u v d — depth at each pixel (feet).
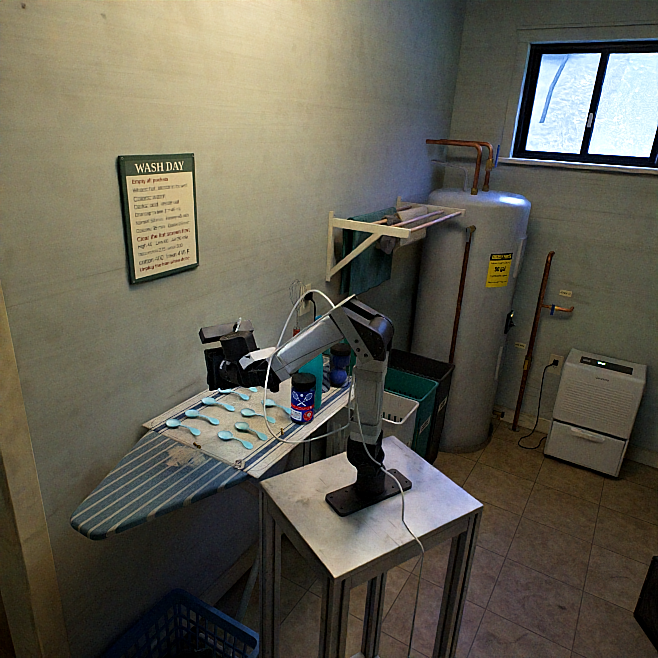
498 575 7.103
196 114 4.496
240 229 5.328
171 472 4.144
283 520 3.693
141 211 4.202
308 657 5.901
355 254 6.699
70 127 3.584
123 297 4.283
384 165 7.764
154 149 4.210
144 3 3.845
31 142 3.389
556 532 7.915
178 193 4.486
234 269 5.391
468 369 9.127
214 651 5.462
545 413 10.383
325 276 7.026
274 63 5.193
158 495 3.890
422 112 8.489
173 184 4.417
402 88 7.687
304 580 6.873
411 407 7.714
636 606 6.544
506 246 8.399
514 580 7.039
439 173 9.778
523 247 8.688
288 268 6.229
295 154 5.830
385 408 7.950
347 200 7.061
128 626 5.268
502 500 8.532
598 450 9.046
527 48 8.673
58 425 4.041
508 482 8.971
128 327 4.397
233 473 4.167
